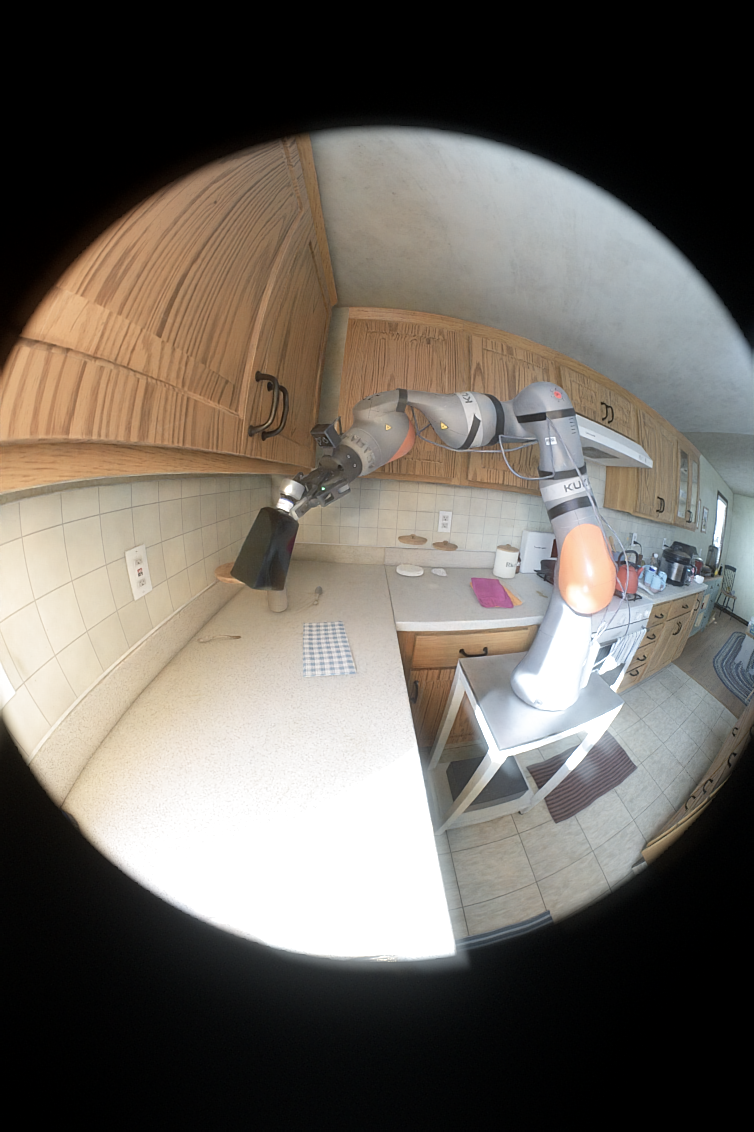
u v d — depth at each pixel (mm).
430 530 1451
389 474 1084
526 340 918
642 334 572
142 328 99
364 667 629
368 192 275
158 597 496
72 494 218
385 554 1458
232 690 473
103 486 298
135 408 132
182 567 611
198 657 549
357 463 493
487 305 960
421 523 1440
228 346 248
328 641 727
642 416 1014
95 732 173
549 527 1483
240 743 342
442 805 706
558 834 443
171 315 124
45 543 159
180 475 580
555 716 493
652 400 1162
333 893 98
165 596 526
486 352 952
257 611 849
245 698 460
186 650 561
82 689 191
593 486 1434
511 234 388
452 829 647
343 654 671
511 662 757
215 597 784
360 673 605
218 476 799
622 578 1038
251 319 281
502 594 1045
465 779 766
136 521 414
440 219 401
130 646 367
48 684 109
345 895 97
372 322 898
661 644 1119
